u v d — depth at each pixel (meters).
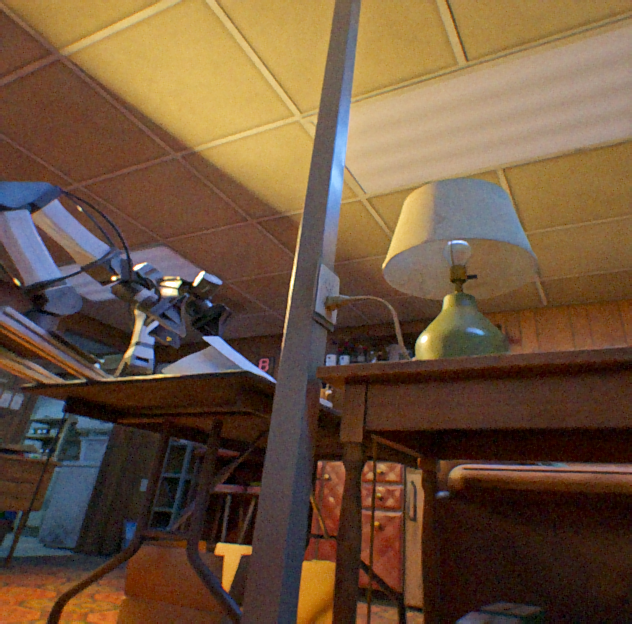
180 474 4.778
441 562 1.024
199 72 1.863
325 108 1.138
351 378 0.770
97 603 2.122
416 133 2.059
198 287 1.317
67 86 1.973
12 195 0.978
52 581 2.595
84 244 1.088
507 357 0.665
